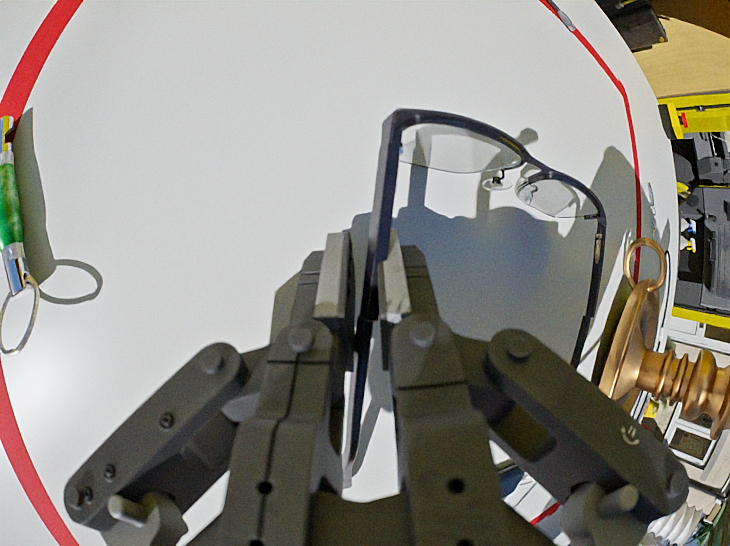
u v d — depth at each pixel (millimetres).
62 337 70
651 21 402
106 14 53
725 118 367
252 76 88
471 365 56
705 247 941
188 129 83
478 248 134
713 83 325
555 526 307
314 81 97
